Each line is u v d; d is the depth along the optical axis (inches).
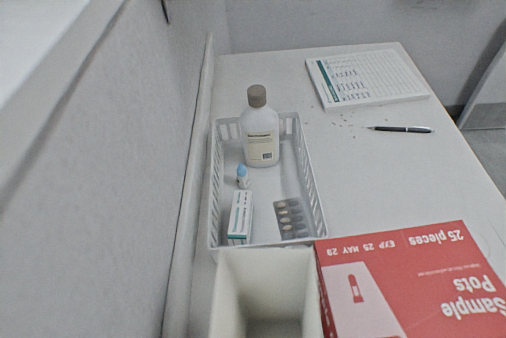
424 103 27.12
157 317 13.83
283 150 24.39
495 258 17.75
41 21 7.39
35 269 6.88
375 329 12.31
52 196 7.61
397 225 19.58
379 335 12.16
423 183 21.55
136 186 12.66
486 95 64.98
